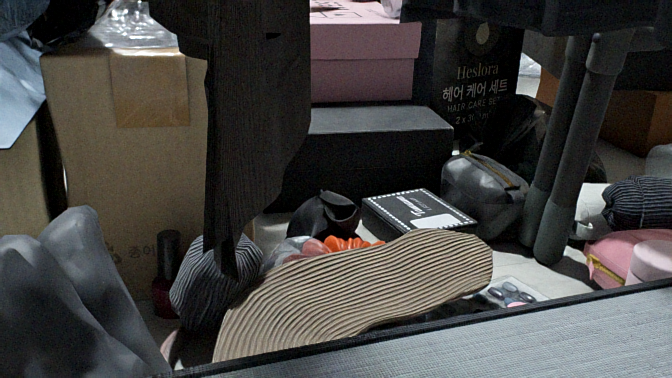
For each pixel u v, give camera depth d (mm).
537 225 564
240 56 69
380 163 640
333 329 395
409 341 161
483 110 897
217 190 73
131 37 476
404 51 711
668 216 535
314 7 804
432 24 800
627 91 849
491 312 172
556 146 527
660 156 836
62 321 254
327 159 627
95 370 259
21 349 242
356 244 529
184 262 412
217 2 64
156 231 467
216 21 65
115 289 281
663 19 156
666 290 188
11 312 241
